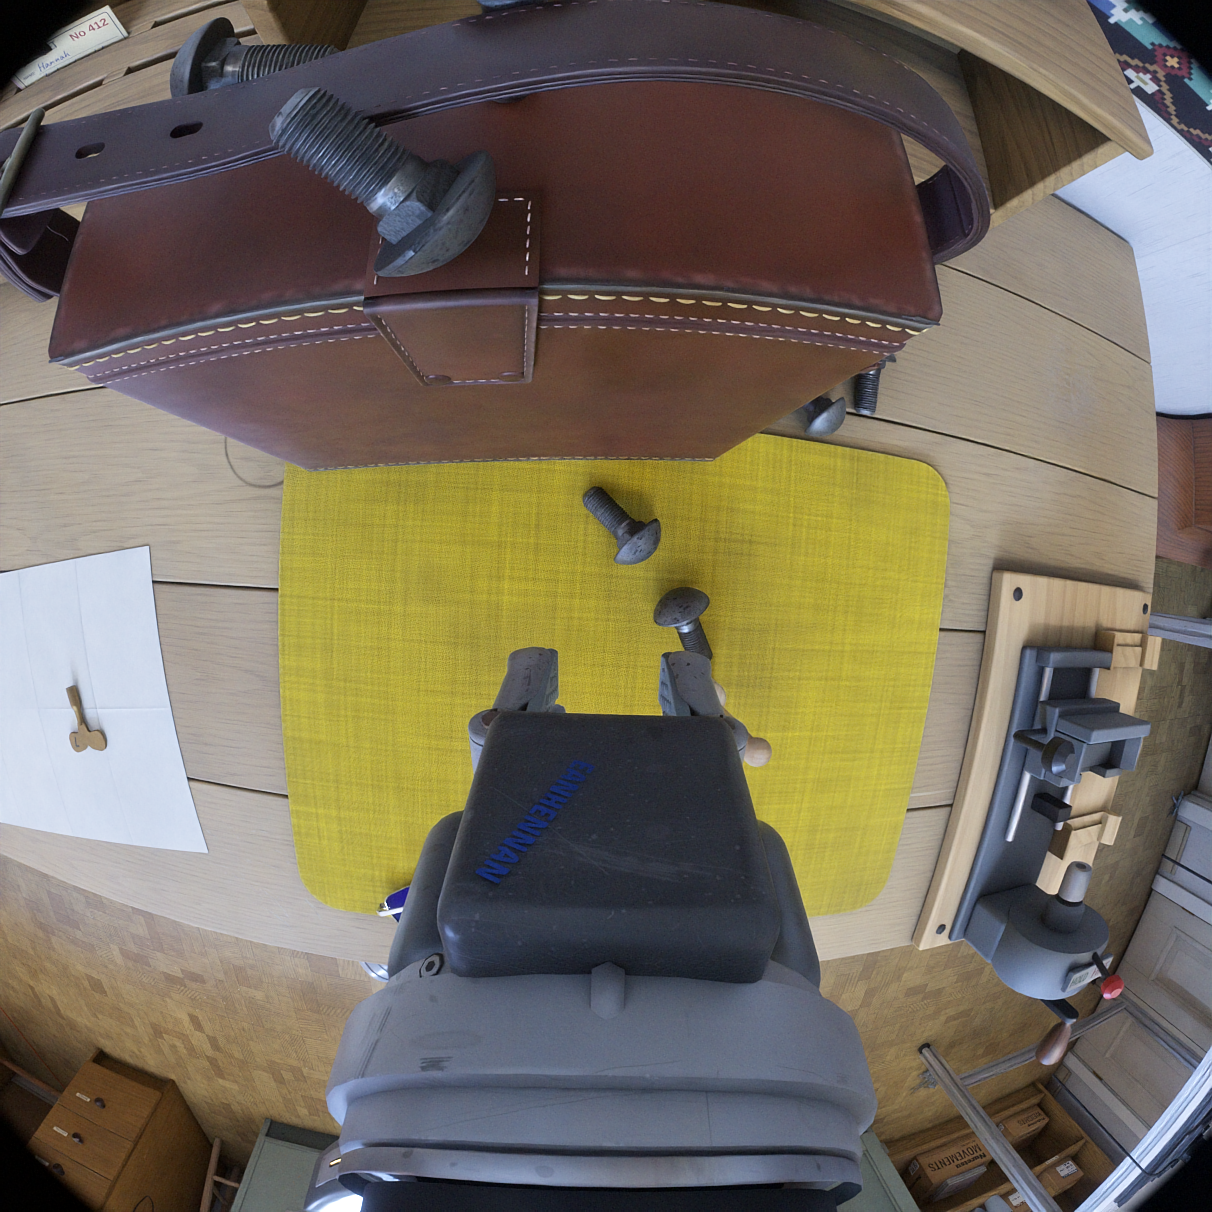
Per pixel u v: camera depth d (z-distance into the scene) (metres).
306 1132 1.170
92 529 0.295
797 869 0.370
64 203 0.069
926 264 0.121
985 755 0.364
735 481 0.335
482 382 0.165
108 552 0.299
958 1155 1.298
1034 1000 1.424
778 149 0.115
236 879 0.333
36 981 1.033
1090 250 0.349
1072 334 0.355
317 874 0.335
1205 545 0.792
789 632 0.349
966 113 0.221
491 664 0.332
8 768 0.299
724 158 0.114
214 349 0.120
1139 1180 0.421
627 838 0.057
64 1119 0.712
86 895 1.034
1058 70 0.114
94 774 0.311
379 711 0.328
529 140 0.108
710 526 0.337
